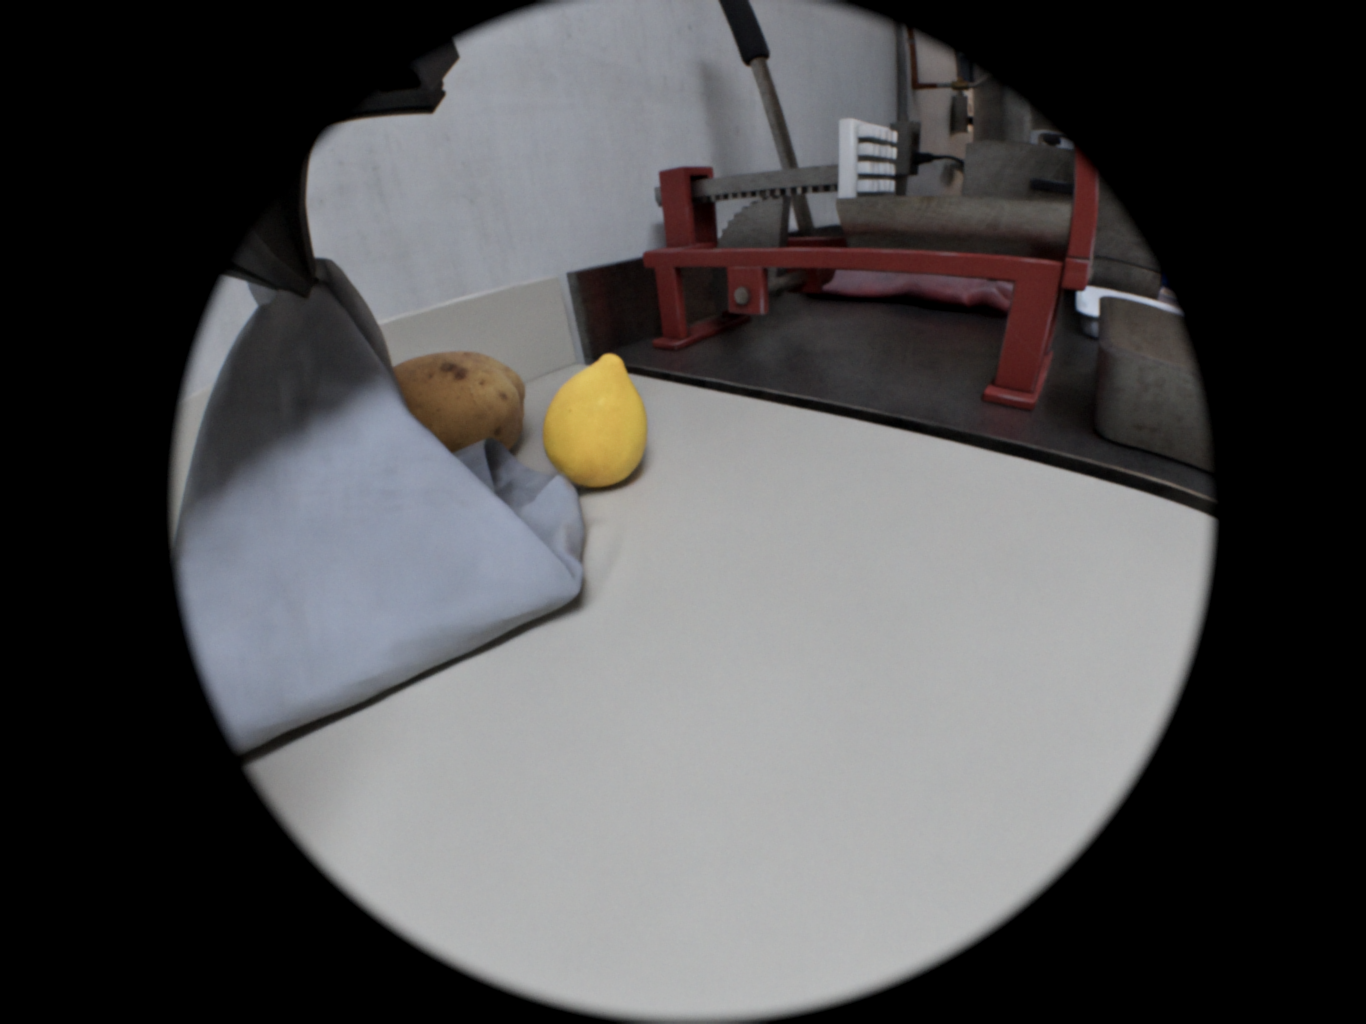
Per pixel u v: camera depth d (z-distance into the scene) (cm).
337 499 14.4
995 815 10.5
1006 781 11.2
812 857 10.4
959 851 10.0
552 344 45.6
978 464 24.6
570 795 12.2
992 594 16.8
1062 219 24.2
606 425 22.7
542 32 34.6
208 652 11.6
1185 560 16.6
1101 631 14.6
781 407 33.5
